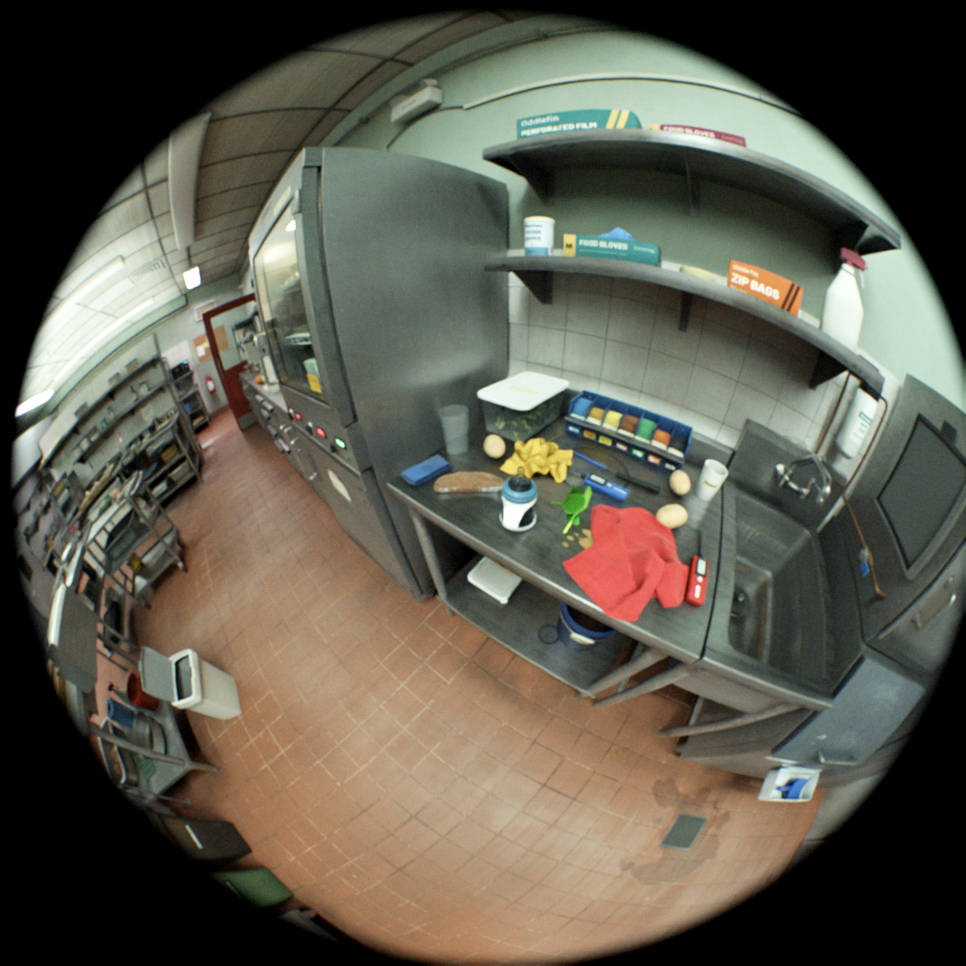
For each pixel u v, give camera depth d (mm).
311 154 174
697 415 747
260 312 670
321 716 853
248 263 2244
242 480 2220
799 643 371
